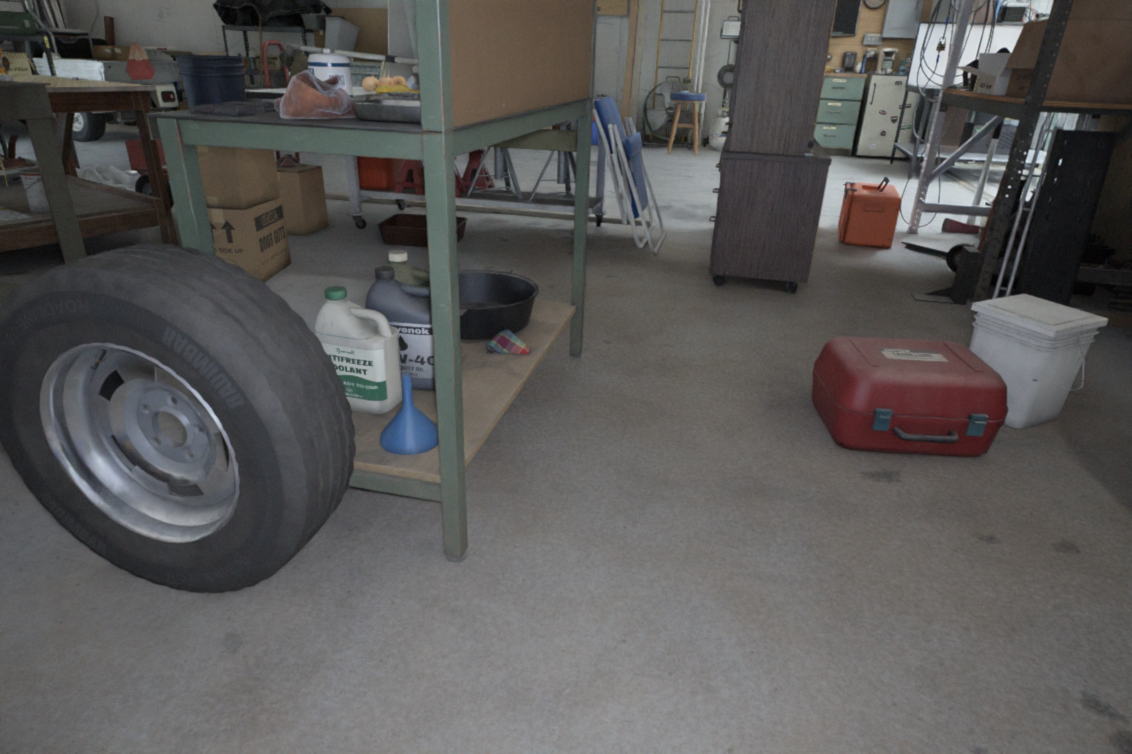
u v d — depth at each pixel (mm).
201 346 1103
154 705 1153
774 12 2906
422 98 1115
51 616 1324
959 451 1939
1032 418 2125
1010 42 7089
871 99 7912
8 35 4584
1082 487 1843
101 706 1149
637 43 8380
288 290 3130
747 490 1783
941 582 1486
